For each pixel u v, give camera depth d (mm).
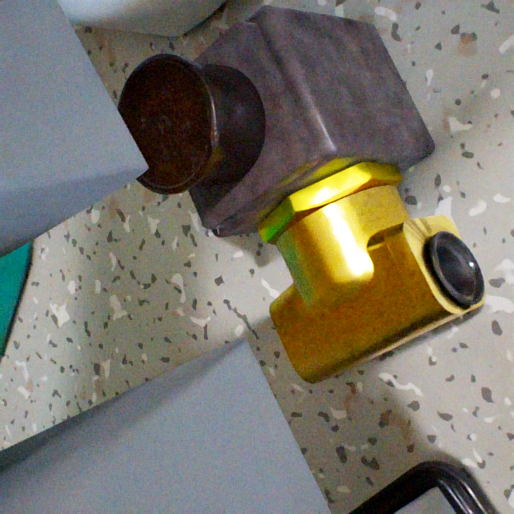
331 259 164
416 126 181
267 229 176
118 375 258
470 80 179
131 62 240
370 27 187
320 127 157
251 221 174
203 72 148
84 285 263
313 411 214
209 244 230
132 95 158
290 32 162
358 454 207
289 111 156
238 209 165
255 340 223
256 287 221
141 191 243
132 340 252
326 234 165
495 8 174
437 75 184
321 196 165
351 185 165
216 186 167
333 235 164
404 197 192
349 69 172
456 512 152
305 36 166
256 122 156
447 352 190
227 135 150
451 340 189
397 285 160
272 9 162
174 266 238
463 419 189
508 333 180
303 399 216
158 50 233
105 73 247
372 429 204
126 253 250
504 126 176
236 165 156
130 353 254
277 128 157
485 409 185
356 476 208
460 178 183
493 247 180
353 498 210
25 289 282
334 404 210
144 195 243
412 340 195
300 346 175
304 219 167
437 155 186
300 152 154
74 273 265
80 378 269
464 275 167
